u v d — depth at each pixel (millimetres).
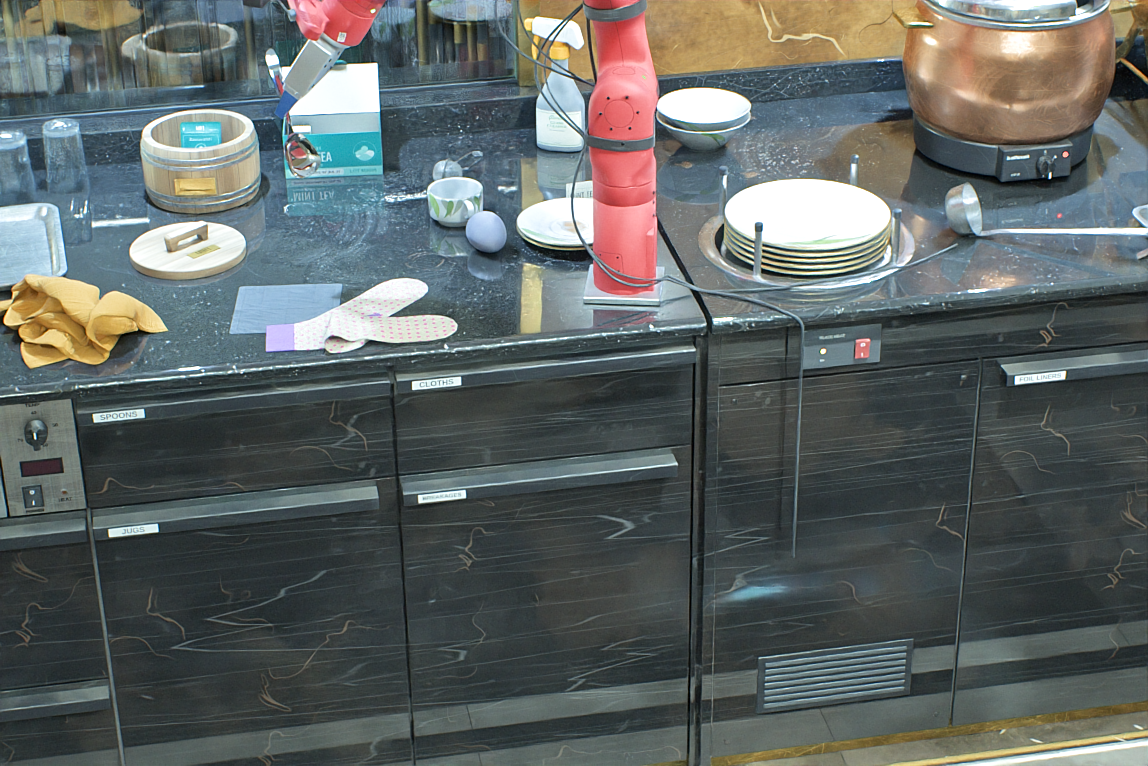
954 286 3329
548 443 3326
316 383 3189
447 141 3847
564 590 3458
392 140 3855
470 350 3196
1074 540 3596
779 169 3720
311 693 3463
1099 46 3570
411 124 3849
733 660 3584
